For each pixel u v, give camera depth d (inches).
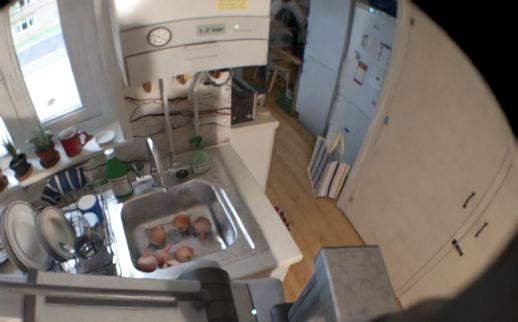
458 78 24.18
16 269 36.17
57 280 14.17
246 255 36.36
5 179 37.13
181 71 24.00
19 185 36.53
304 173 93.58
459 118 30.60
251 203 40.66
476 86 19.94
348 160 86.93
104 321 14.36
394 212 62.30
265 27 21.43
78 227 39.74
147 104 35.73
